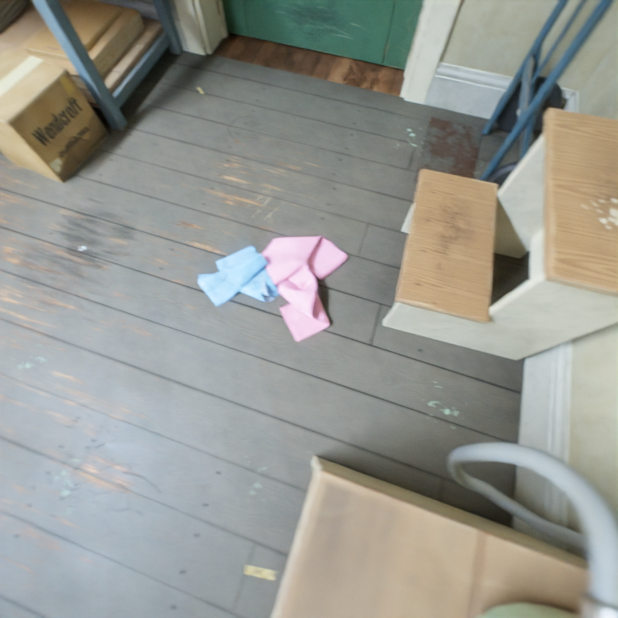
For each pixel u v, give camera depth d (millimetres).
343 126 1250
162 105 1293
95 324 947
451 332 858
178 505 775
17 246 1046
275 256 1013
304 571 306
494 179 993
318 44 1384
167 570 728
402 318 863
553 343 759
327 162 1182
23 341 927
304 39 1385
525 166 747
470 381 886
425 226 801
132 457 814
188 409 858
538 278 571
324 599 298
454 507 755
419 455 817
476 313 715
